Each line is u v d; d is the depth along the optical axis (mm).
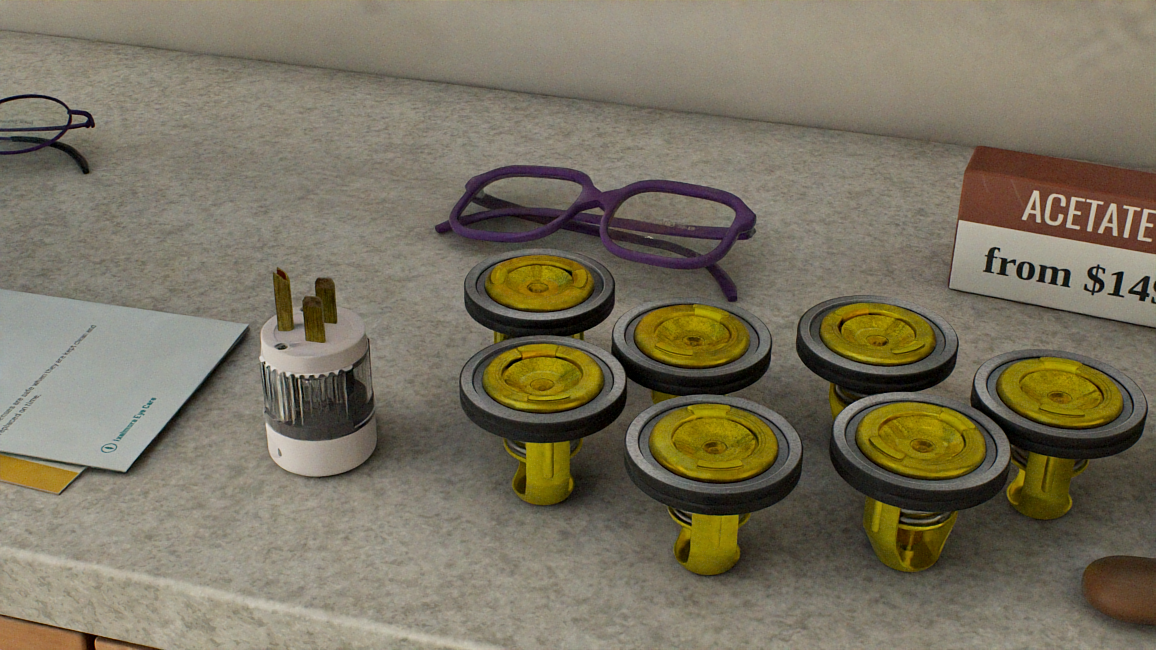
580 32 810
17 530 502
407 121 795
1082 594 481
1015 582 486
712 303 545
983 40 754
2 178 730
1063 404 496
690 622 468
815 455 544
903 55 768
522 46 823
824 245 682
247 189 723
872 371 508
